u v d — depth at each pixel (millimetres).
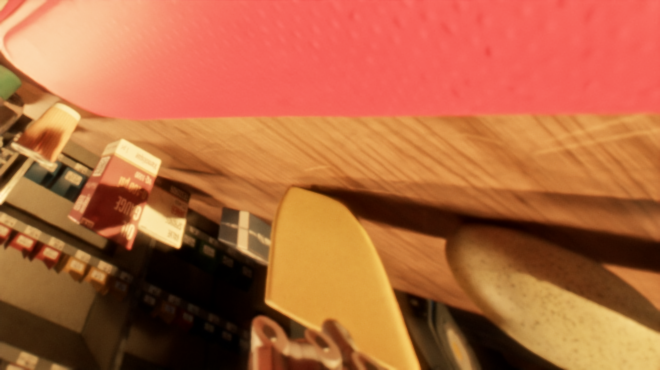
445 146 123
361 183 180
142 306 1192
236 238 343
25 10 119
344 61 70
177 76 110
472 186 138
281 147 186
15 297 1146
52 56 143
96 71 137
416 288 323
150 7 83
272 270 175
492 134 108
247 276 1450
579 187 111
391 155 144
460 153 123
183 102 131
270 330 110
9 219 1024
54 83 177
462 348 406
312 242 181
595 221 122
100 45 114
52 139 279
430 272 261
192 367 1343
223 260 1429
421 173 146
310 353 104
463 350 405
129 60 115
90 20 102
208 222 1862
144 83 128
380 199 187
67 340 1065
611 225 120
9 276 1173
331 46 67
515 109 65
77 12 101
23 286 1179
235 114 126
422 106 75
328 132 151
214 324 1232
